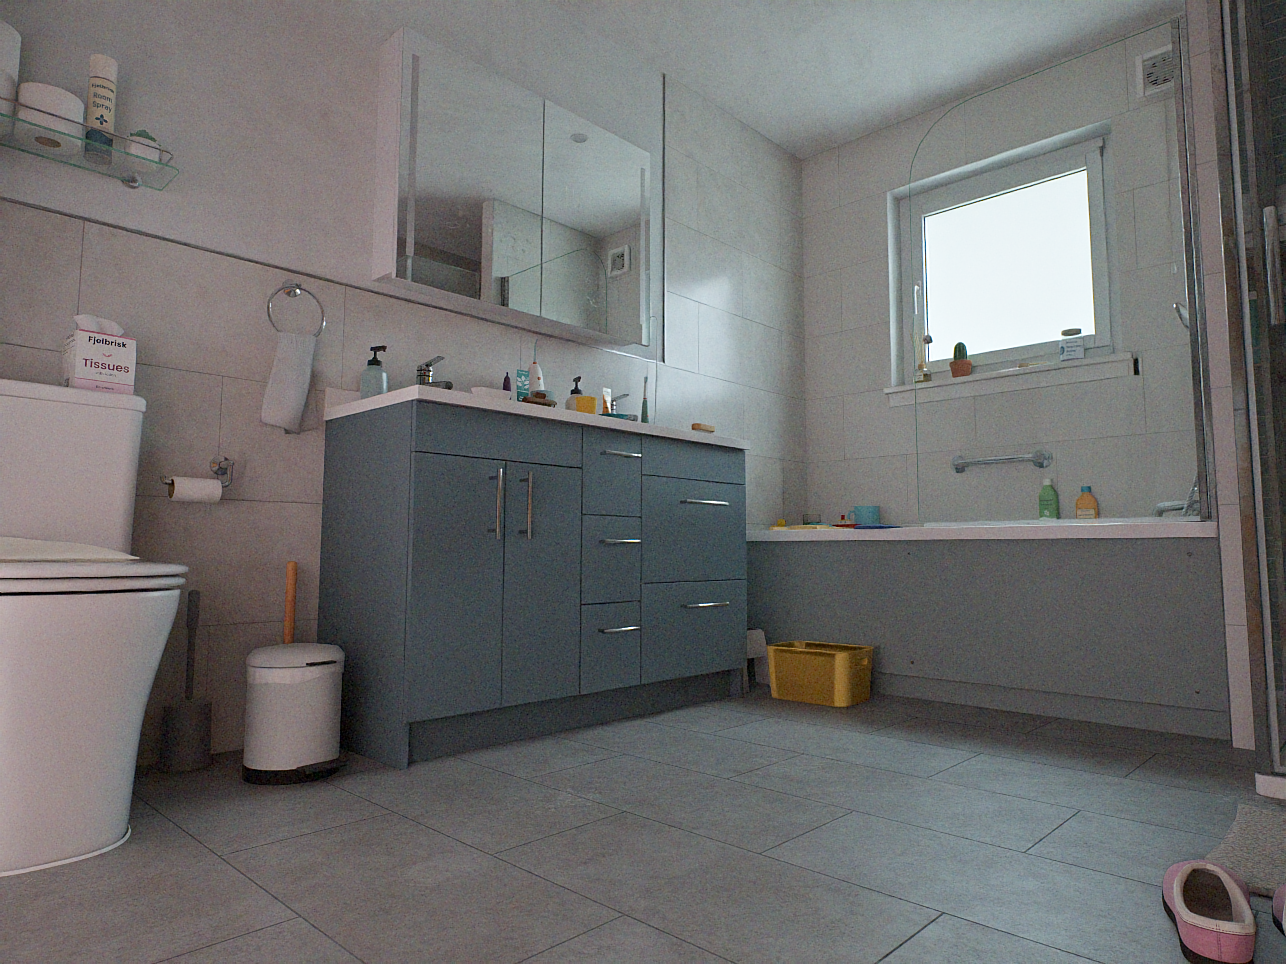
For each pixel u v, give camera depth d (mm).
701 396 3289
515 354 2614
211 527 1924
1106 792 1614
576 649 2123
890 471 3528
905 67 3208
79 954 954
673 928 1025
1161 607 2166
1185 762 1848
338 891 1133
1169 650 2146
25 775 1199
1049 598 2361
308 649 1716
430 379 2285
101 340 1654
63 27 1777
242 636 1959
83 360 1629
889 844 1322
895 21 2930
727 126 3535
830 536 2862
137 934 1004
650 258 3128
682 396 3203
